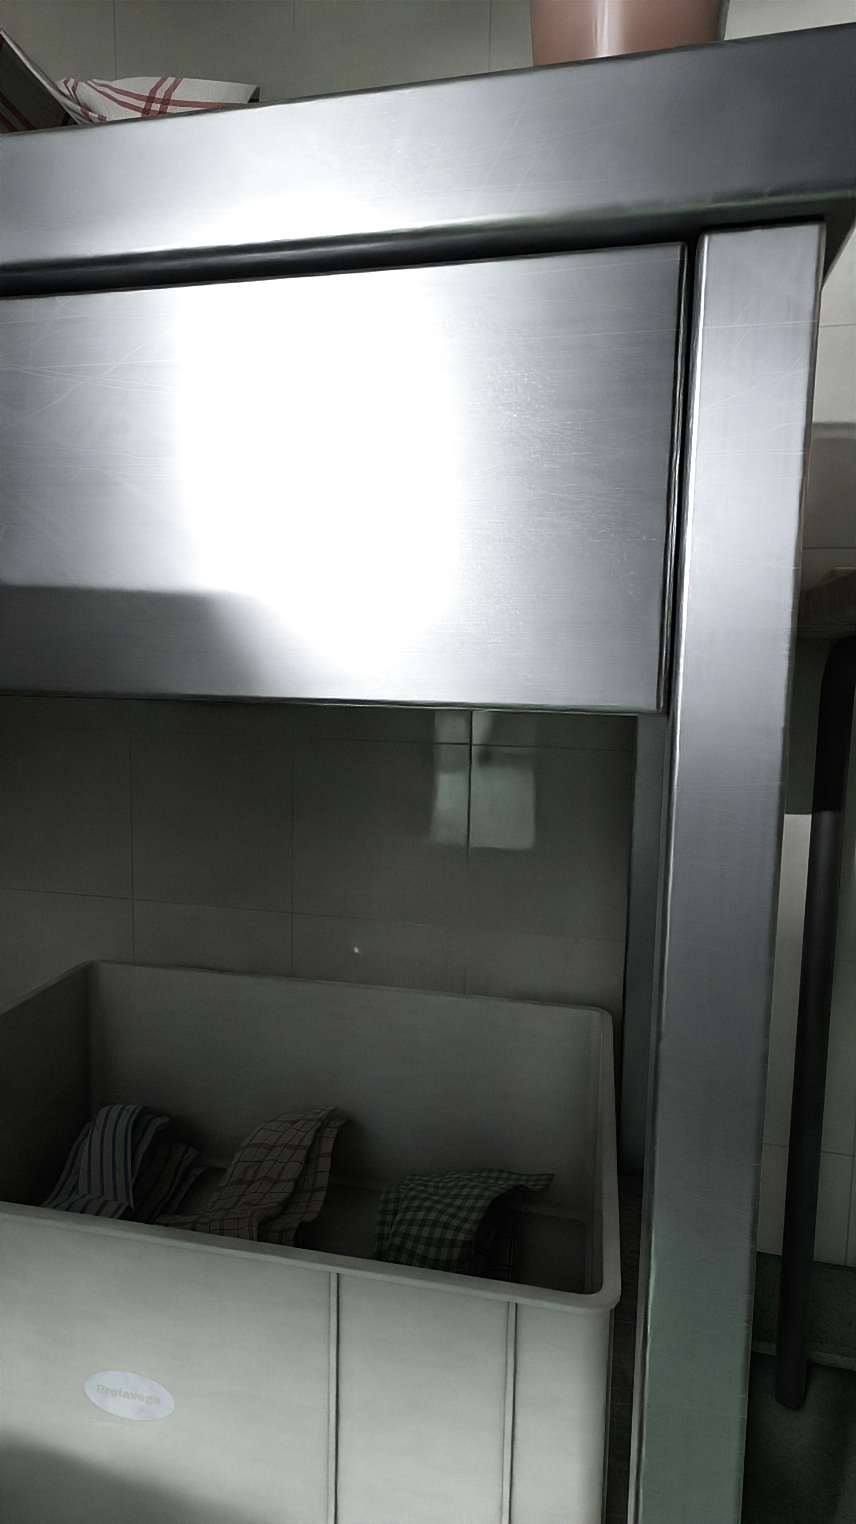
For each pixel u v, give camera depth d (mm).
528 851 924
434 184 299
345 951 982
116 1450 489
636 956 853
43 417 354
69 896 1054
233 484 339
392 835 956
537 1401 434
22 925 1073
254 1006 848
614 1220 484
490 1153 814
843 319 807
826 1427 826
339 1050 834
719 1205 326
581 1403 430
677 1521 343
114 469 349
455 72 859
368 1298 447
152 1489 487
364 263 324
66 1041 842
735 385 296
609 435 306
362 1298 448
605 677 315
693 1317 333
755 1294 917
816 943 795
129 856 1031
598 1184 622
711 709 308
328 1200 817
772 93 274
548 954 931
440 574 325
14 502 361
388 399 322
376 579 330
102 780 1028
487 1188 688
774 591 300
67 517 356
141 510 349
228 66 907
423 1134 826
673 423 302
